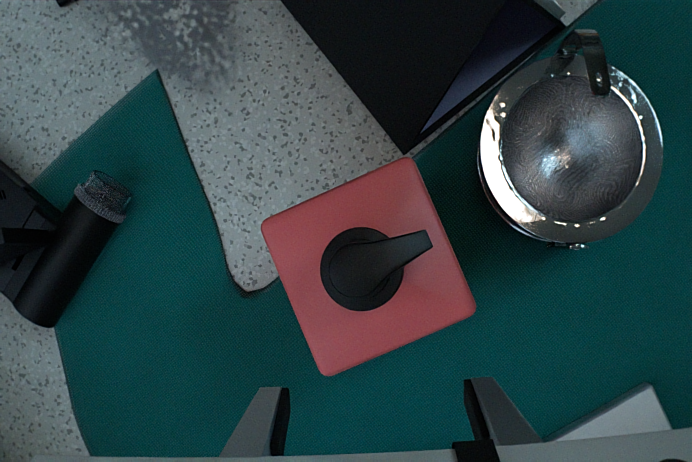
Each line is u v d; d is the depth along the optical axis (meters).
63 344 0.496
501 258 0.466
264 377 0.479
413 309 0.342
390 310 0.342
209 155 0.491
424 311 0.343
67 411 0.495
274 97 0.488
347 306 0.317
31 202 0.478
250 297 0.483
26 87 0.508
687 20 0.457
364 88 0.460
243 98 0.490
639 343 0.454
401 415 0.469
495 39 0.467
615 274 0.457
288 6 0.481
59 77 0.505
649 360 0.453
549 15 0.391
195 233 0.488
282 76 0.488
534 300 0.462
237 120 0.490
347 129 0.482
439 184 0.472
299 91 0.486
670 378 0.451
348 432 0.472
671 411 0.450
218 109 0.491
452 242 0.469
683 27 0.458
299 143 0.485
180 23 0.497
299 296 0.351
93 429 0.491
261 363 0.480
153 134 0.493
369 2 0.388
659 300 0.453
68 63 0.505
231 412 0.480
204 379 0.483
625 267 0.457
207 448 0.481
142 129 0.494
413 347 0.469
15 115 0.508
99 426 0.490
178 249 0.489
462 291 0.343
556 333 0.460
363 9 0.398
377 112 0.465
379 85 0.439
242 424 0.180
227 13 0.494
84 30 0.505
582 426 0.442
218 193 0.489
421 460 0.112
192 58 0.495
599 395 0.455
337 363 0.348
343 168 0.481
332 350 0.347
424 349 0.469
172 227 0.490
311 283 0.348
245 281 0.485
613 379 0.455
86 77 0.503
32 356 0.500
